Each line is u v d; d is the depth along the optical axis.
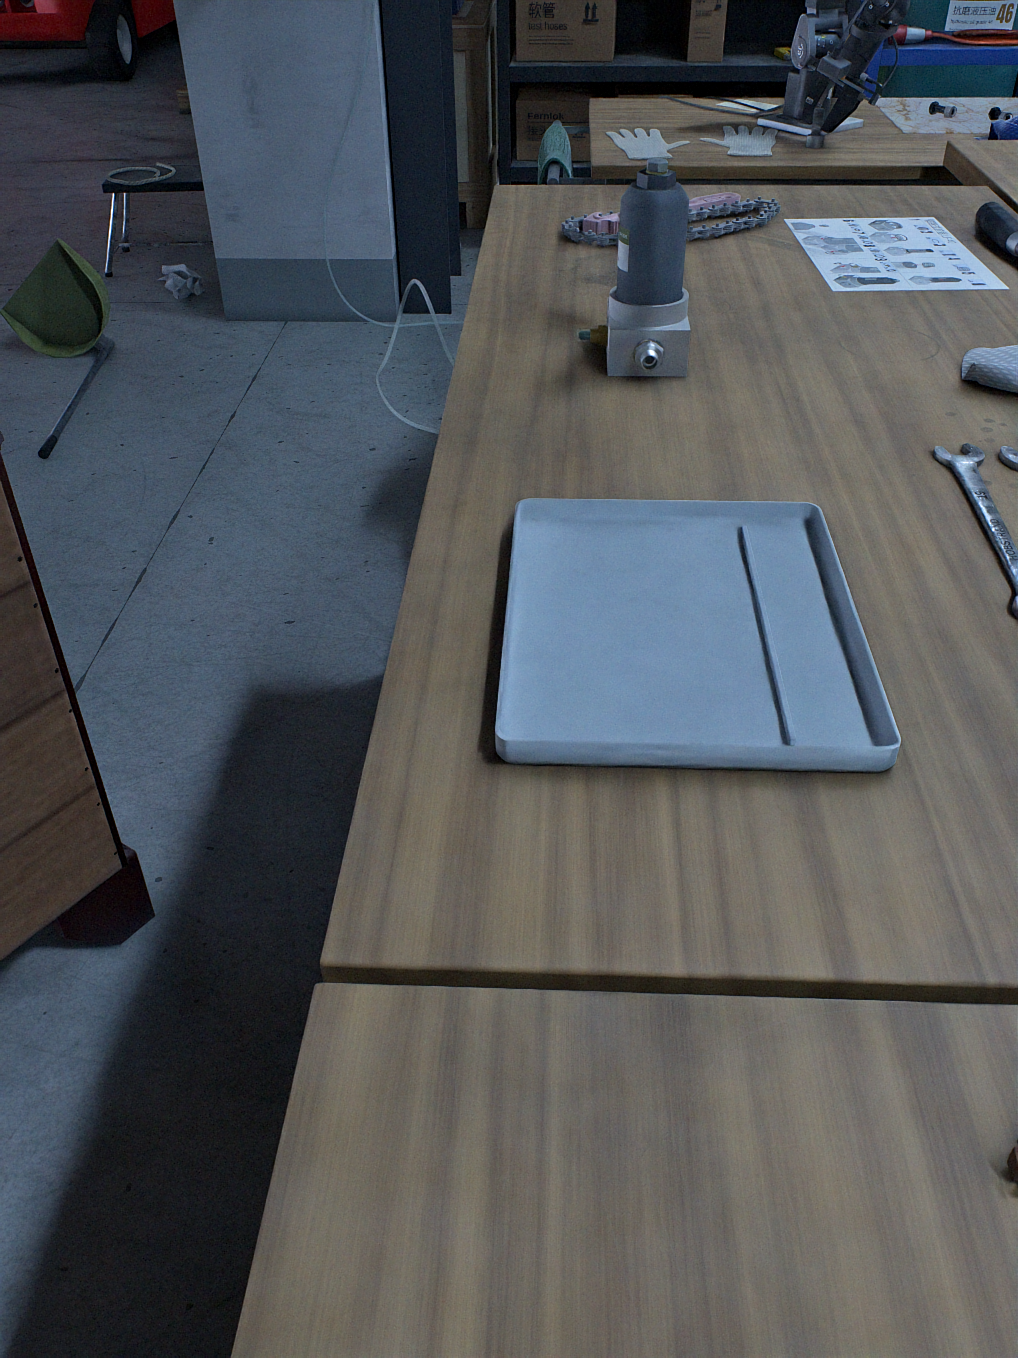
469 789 0.671
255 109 3.314
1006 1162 0.483
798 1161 0.485
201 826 1.854
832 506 0.938
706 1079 0.516
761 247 1.492
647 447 1.028
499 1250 0.456
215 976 1.614
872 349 1.208
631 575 0.849
